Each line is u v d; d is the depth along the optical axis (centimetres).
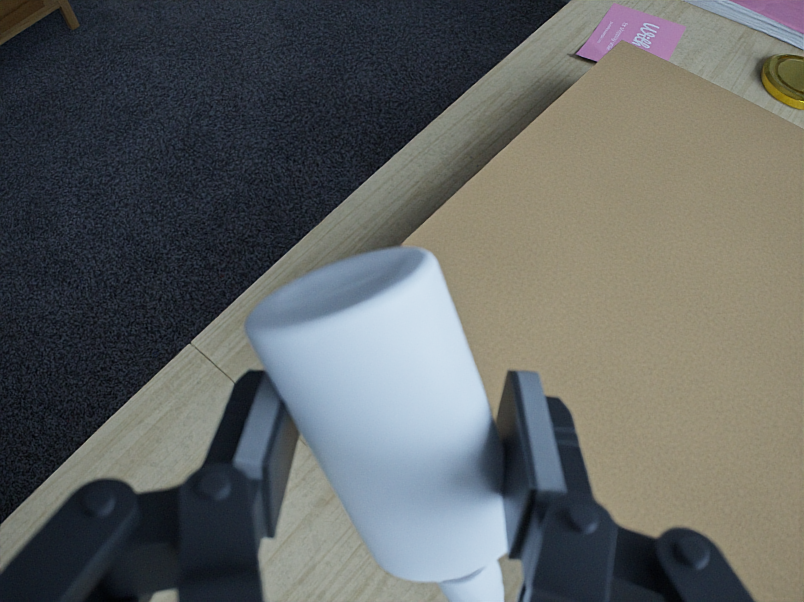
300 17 206.5
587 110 41.9
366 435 11.8
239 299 40.7
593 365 31.6
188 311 144.0
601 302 33.6
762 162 38.8
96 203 164.2
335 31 200.9
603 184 38.2
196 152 172.7
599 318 33.1
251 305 40.4
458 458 12.4
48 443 127.2
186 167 169.7
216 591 8.0
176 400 36.9
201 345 38.9
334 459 12.4
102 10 218.0
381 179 45.9
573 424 12.9
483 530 13.3
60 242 157.4
